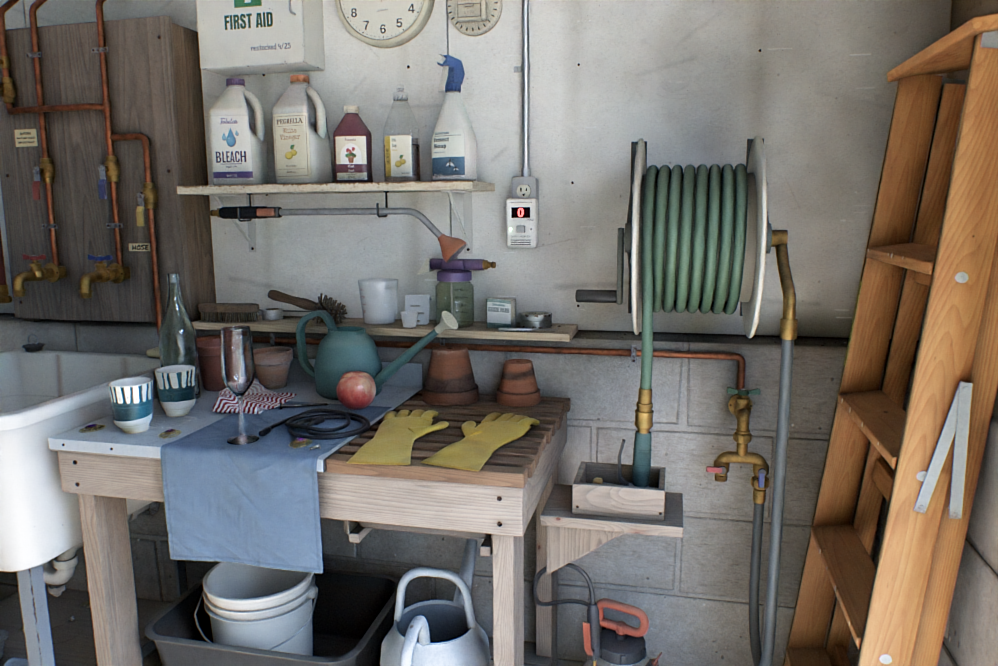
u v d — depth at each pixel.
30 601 1.493
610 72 1.718
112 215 1.899
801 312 1.706
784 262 1.397
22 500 1.445
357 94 1.864
